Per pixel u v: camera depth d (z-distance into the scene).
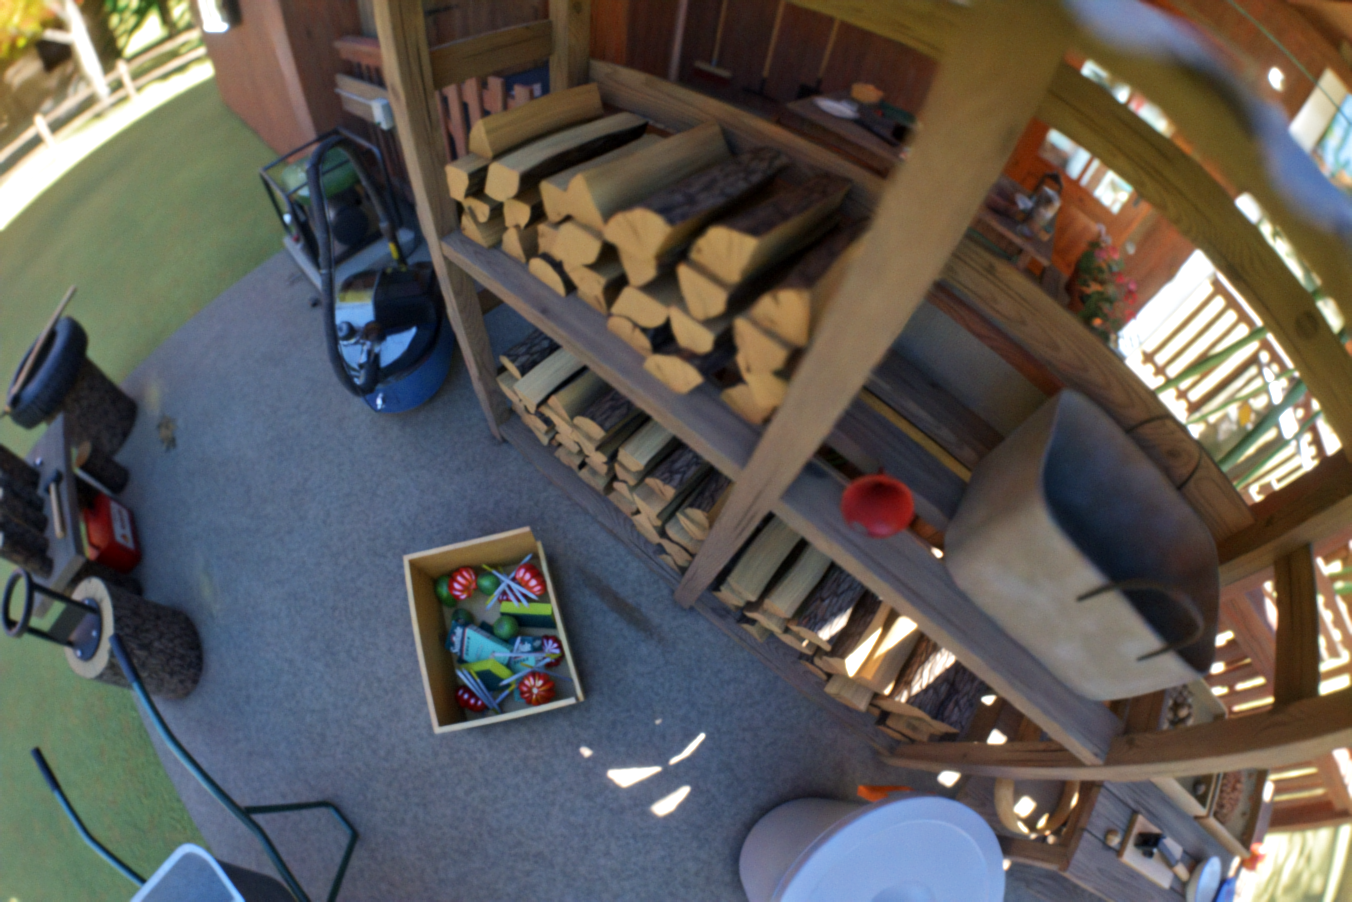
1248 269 0.289
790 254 0.607
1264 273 0.271
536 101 0.703
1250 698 0.565
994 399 0.775
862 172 0.639
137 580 1.047
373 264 1.863
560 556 1.382
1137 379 0.504
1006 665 0.545
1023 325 0.610
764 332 0.532
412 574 1.067
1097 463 0.575
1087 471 0.596
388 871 0.840
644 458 1.099
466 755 1.060
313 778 0.928
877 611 1.049
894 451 0.705
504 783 1.038
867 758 1.160
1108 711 0.506
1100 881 0.415
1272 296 0.274
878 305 0.345
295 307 1.749
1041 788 0.881
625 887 0.928
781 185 0.826
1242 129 0.093
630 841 0.999
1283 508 0.352
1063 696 0.521
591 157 0.754
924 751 0.970
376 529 1.338
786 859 0.697
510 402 1.625
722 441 0.677
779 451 0.561
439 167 0.723
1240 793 0.420
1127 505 0.563
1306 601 0.260
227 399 1.477
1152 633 0.363
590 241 0.608
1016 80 0.172
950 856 0.609
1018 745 0.690
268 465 1.376
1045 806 0.850
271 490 1.335
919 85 2.337
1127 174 0.363
